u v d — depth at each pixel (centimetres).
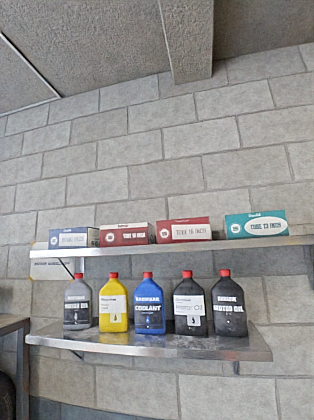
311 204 83.4
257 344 58.3
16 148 131.8
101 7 81.3
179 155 102.5
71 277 101.4
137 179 105.0
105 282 96.8
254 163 92.8
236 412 73.0
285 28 92.7
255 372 74.8
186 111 107.3
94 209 107.0
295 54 100.1
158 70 115.8
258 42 100.2
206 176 96.8
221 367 77.9
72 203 111.1
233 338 63.8
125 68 113.2
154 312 71.9
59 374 91.9
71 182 114.4
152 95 114.8
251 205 89.1
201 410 75.8
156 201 99.9
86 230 79.9
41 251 77.9
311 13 85.2
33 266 108.1
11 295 107.7
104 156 113.0
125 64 110.6
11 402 82.9
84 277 99.9
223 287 69.1
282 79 98.7
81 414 85.5
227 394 75.2
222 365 77.9
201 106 105.8
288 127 92.8
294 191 86.1
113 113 118.5
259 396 72.5
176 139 104.9
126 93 119.7
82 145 118.5
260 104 98.5
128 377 84.9
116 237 76.4
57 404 88.9
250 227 66.5
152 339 66.7
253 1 81.1
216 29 93.4
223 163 96.3
